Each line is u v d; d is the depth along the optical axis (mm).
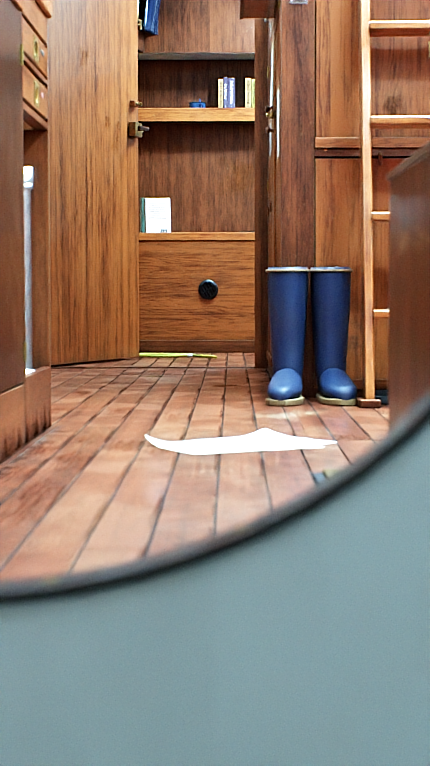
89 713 717
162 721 716
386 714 715
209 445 2878
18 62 2818
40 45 3142
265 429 3102
